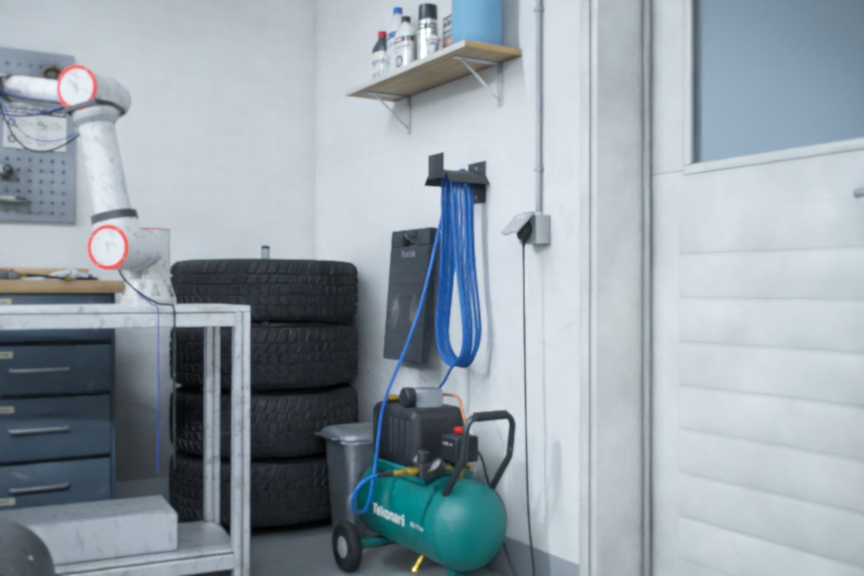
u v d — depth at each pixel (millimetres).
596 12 2343
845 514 1927
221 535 2572
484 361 2774
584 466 2368
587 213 2361
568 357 2434
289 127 3804
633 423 2402
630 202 2398
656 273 2403
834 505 1949
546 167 2517
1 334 2695
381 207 3352
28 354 2733
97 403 2836
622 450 2382
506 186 2679
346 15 3611
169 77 3545
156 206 3518
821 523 1976
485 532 2404
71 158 3344
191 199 3589
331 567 2763
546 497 2513
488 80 2761
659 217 2394
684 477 2314
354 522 2945
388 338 3141
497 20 2599
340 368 3188
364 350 3467
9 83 2566
